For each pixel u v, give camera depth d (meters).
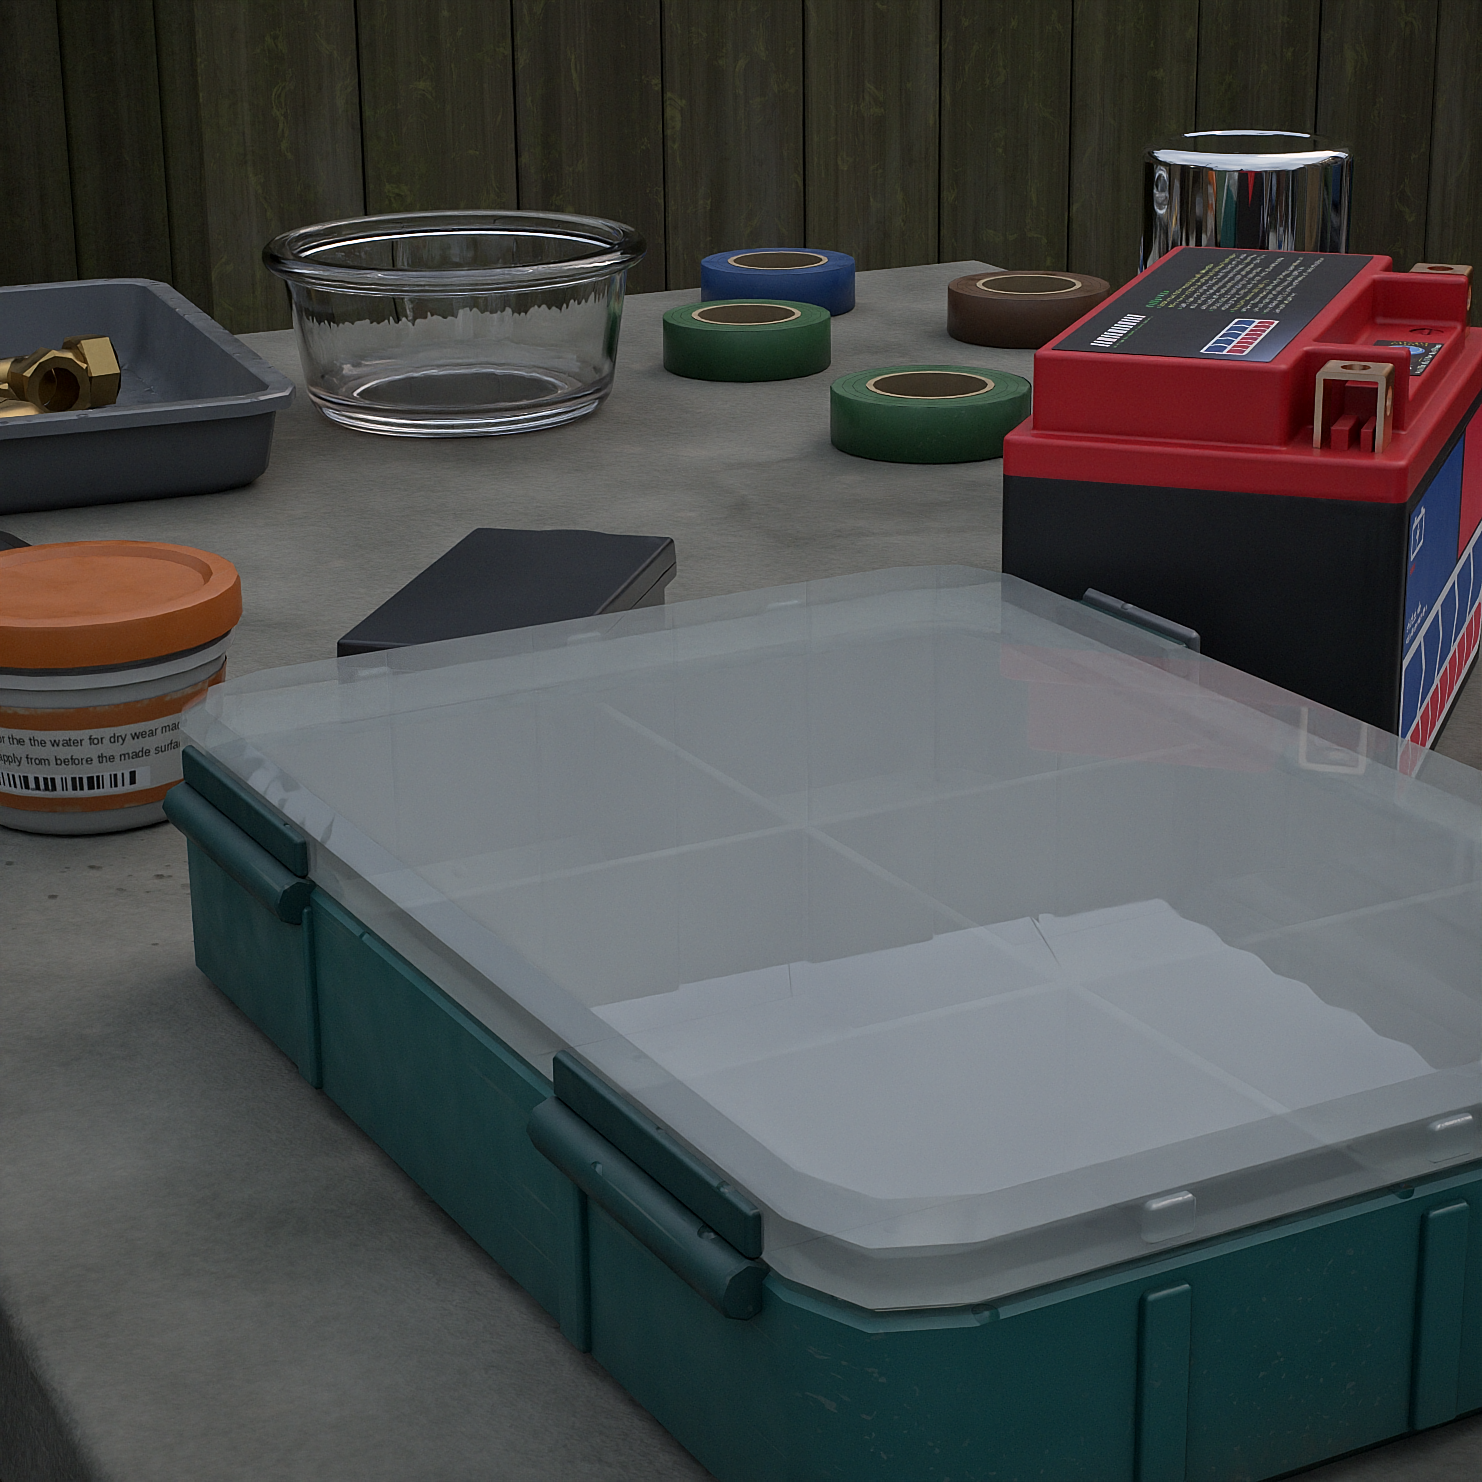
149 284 1.171
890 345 1.205
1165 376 0.676
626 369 1.170
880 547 0.928
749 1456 0.431
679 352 1.154
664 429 1.077
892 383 1.063
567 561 0.826
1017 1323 0.410
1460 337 0.759
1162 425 0.679
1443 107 2.755
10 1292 0.508
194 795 0.595
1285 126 2.689
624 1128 0.445
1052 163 2.600
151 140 3.339
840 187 2.524
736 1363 0.430
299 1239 0.522
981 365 1.168
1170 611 0.686
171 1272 0.512
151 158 3.344
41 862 0.691
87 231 3.340
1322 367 0.672
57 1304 0.502
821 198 2.519
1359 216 2.747
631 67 2.417
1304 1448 0.442
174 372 1.127
